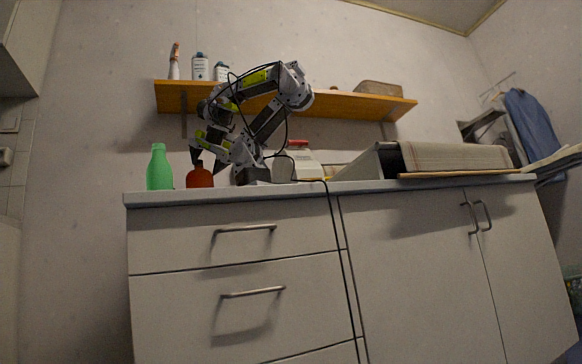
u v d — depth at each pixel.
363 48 1.894
